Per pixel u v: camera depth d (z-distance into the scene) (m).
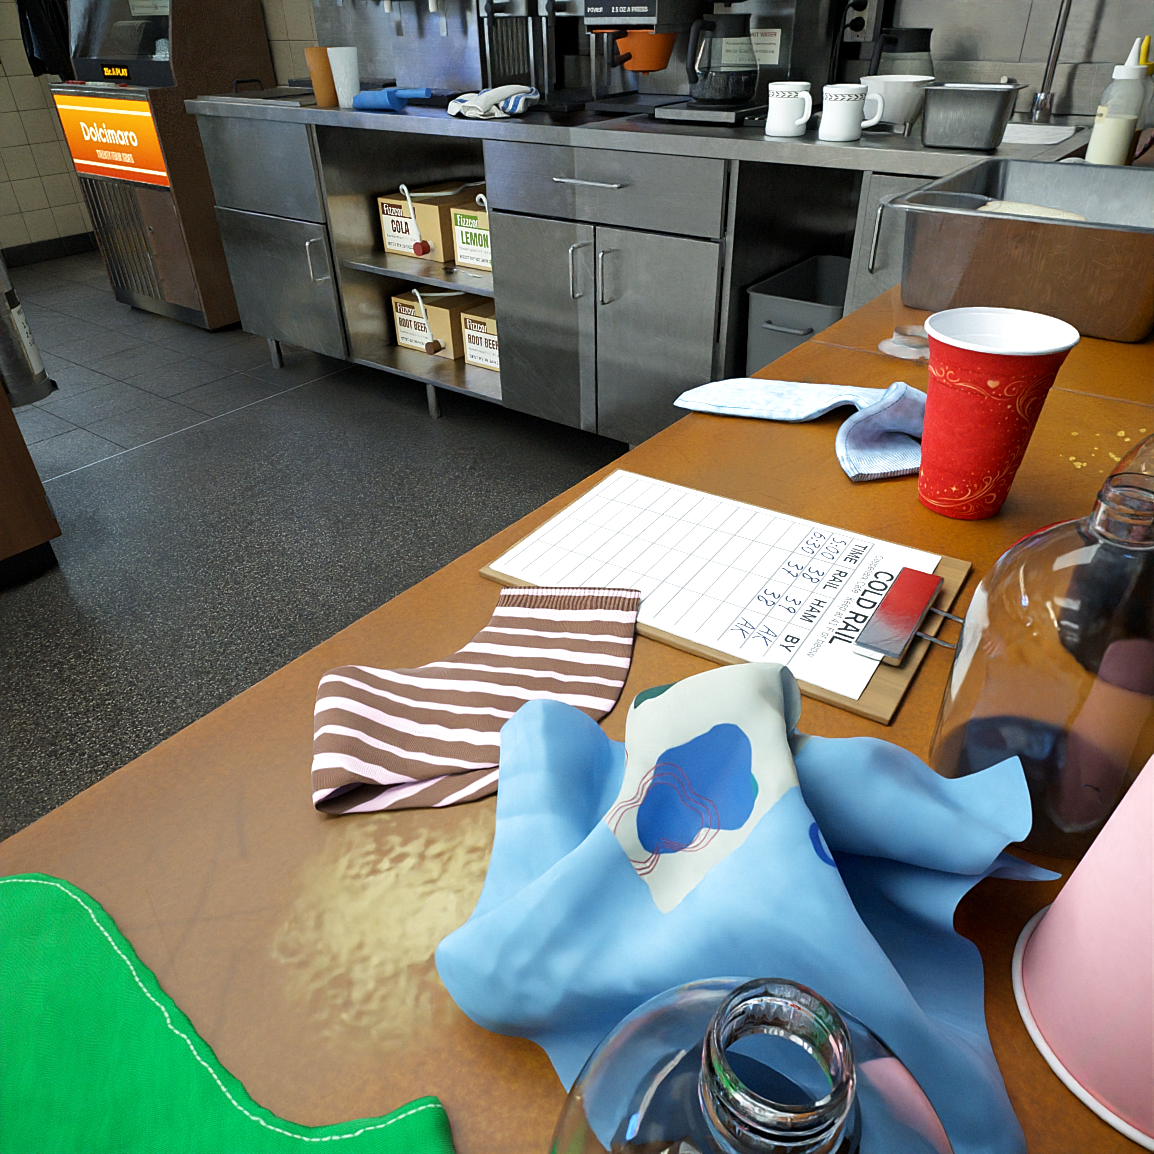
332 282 2.805
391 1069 0.267
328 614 1.985
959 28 2.074
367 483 2.520
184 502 2.449
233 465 2.639
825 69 2.183
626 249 2.079
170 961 0.299
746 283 2.038
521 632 0.445
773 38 2.034
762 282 2.061
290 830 0.345
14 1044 0.273
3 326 2.079
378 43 2.890
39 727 1.695
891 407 0.579
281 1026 0.279
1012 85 1.574
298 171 2.661
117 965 0.295
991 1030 0.272
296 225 2.779
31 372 2.166
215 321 3.652
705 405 0.672
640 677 0.417
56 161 4.735
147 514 2.396
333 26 2.974
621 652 0.429
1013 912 0.307
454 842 0.338
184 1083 0.262
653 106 2.104
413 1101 0.252
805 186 2.116
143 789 0.364
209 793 0.362
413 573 2.119
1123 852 0.238
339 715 0.376
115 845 0.340
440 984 0.289
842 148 1.670
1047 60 2.000
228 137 2.790
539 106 2.295
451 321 2.830
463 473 2.559
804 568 0.483
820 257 2.255
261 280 3.027
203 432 2.848
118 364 3.410
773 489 0.571
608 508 0.544
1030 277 0.799
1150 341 0.788
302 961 0.297
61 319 3.924
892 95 1.788
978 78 2.061
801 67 2.086
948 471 0.518
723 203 1.886
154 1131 0.251
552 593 0.466
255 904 0.317
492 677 0.413
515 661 0.425
